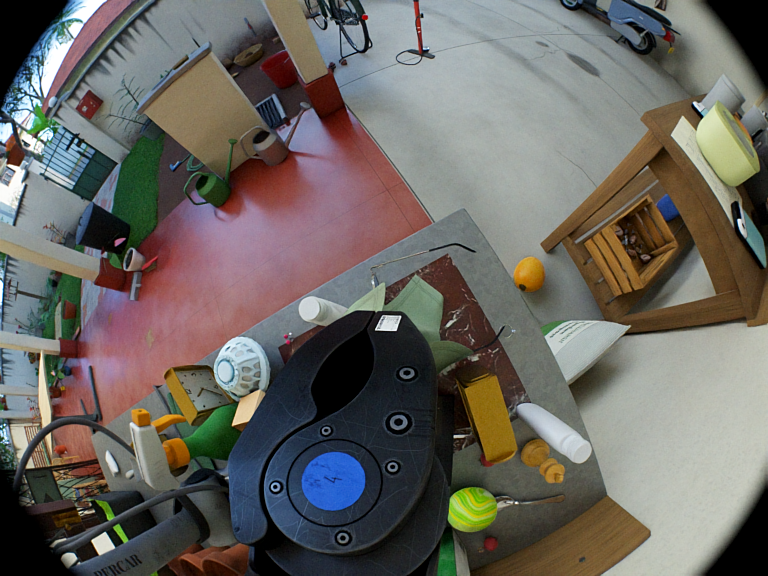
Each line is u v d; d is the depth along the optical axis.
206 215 1.501
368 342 0.133
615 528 0.158
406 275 0.362
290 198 1.388
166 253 1.518
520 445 0.286
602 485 0.239
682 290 0.604
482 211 1.193
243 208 1.442
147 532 0.109
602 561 0.120
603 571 0.105
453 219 0.368
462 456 0.297
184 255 1.467
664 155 0.340
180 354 1.314
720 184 0.222
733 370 0.169
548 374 0.301
